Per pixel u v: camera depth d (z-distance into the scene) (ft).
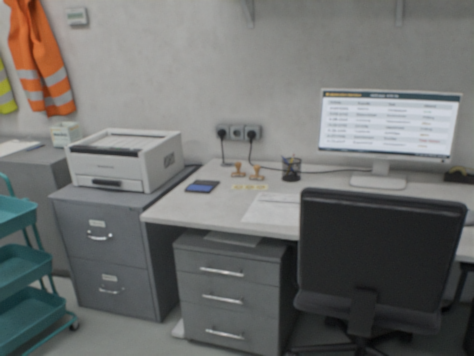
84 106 8.090
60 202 6.736
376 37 5.847
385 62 5.974
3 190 8.010
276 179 6.612
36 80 7.733
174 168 7.190
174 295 7.682
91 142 7.162
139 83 7.459
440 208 3.937
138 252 6.702
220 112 7.214
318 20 5.995
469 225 5.019
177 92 7.300
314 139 6.896
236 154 7.502
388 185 6.071
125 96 7.683
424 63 5.799
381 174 6.396
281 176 6.709
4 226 5.823
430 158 5.797
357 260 4.503
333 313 5.237
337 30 5.977
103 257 7.037
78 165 6.827
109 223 6.600
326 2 5.834
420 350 6.497
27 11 7.286
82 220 6.769
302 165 7.083
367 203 4.112
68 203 6.687
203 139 7.577
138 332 7.221
